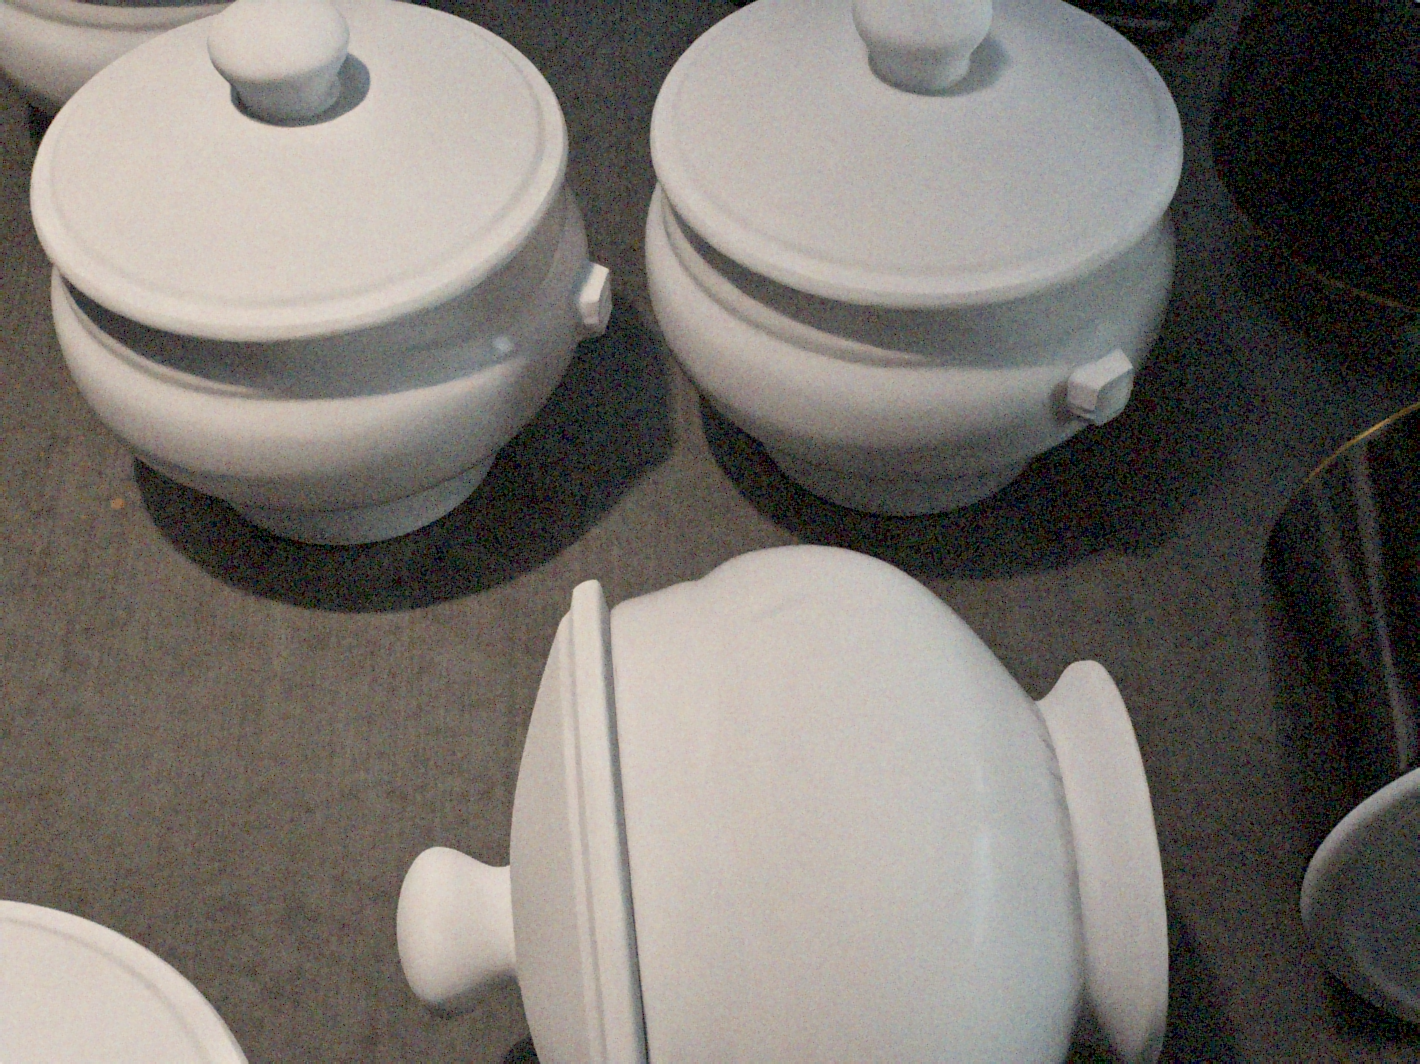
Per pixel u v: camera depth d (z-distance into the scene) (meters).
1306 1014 0.393
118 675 0.450
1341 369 0.503
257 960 0.404
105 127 0.429
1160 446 0.488
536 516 0.477
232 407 0.416
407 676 0.448
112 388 0.425
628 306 0.522
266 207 0.407
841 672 0.308
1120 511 0.475
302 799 0.428
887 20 0.410
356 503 0.436
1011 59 0.429
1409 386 0.499
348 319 0.401
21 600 0.464
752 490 0.481
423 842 0.421
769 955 0.295
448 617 0.459
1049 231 0.408
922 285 0.403
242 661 0.452
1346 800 0.342
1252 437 0.489
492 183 0.419
